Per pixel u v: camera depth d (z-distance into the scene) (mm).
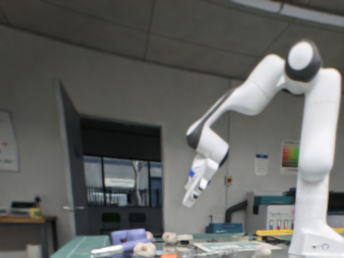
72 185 2598
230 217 3965
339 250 1041
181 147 3740
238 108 1086
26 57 3140
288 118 4173
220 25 2807
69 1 2641
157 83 3546
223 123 3875
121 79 3420
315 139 995
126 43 3157
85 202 3327
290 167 4302
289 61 967
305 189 1093
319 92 996
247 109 1083
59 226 3427
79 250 1110
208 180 1047
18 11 2853
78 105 3321
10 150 3182
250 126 4005
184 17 2715
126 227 7135
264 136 4095
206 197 3949
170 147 3695
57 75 3232
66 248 1153
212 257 1051
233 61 3427
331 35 2999
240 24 2792
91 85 3336
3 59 3090
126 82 3440
